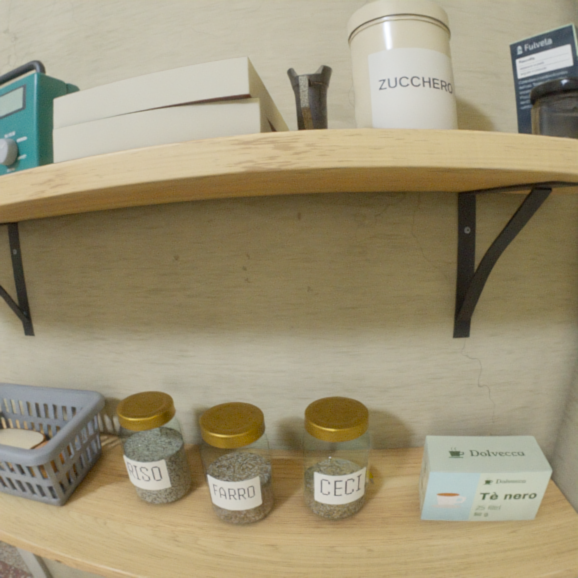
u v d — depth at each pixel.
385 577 0.268
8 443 0.421
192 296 0.458
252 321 0.456
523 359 0.429
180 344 0.474
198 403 0.490
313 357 0.458
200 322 0.464
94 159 0.195
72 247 0.464
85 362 0.499
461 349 0.436
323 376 0.462
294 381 0.467
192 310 0.462
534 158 0.169
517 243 0.401
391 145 0.177
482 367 0.438
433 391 0.451
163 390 0.492
